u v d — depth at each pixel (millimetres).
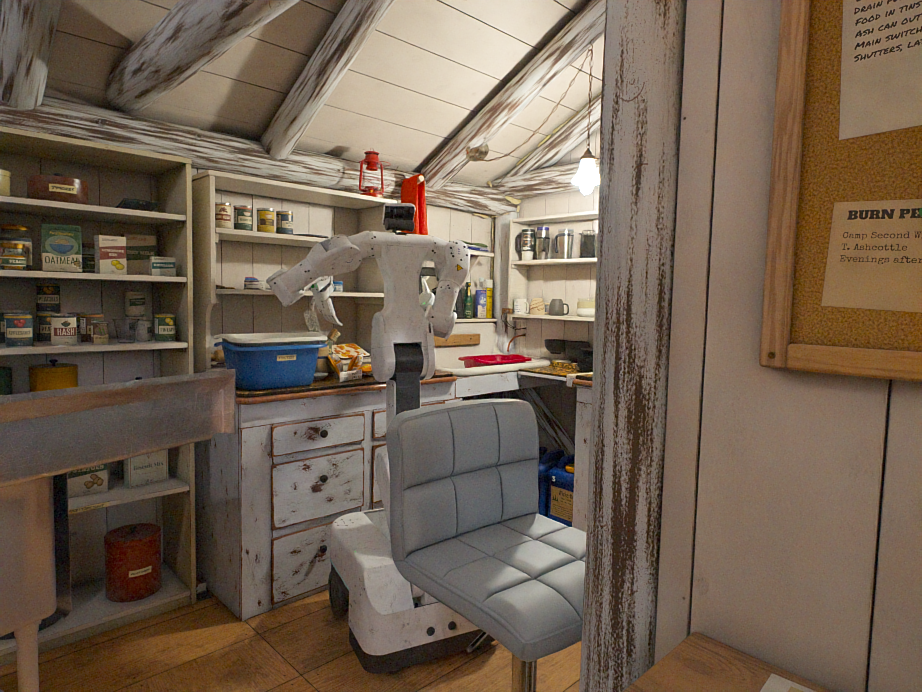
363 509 2665
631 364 719
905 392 544
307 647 2140
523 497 1405
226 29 1611
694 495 693
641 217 704
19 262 1970
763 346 610
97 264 2147
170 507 2559
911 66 522
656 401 716
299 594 2454
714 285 667
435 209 3638
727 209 654
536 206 3755
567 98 3247
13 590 1316
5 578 1301
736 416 654
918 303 524
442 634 2022
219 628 2248
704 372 680
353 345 3090
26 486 1327
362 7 2149
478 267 3936
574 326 3577
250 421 2265
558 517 3270
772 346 604
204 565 2565
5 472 1235
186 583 2446
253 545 2309
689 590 702
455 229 3766
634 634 736
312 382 2472
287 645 2149
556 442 3639
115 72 2168
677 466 706
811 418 601
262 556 2339
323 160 2941
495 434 1365
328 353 2739
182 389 1565
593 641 774
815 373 597
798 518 613
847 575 582
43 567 1367
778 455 624
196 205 2485
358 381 2594
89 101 2319
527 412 1439
